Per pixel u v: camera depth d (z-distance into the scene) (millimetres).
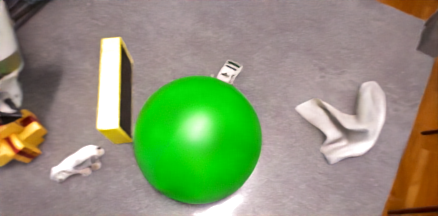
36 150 394
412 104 455
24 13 511
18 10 494
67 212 386
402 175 1164
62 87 465
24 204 390
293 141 429
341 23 522
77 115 445
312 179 405
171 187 287
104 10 532
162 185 291
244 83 469
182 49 496
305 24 520
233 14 529
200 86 297
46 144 425
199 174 272
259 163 415
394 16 529
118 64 397
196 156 268
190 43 501
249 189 400
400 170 1173
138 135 299
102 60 399
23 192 397
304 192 398
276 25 519
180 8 534
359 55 493
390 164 414
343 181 404
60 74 475
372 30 516
